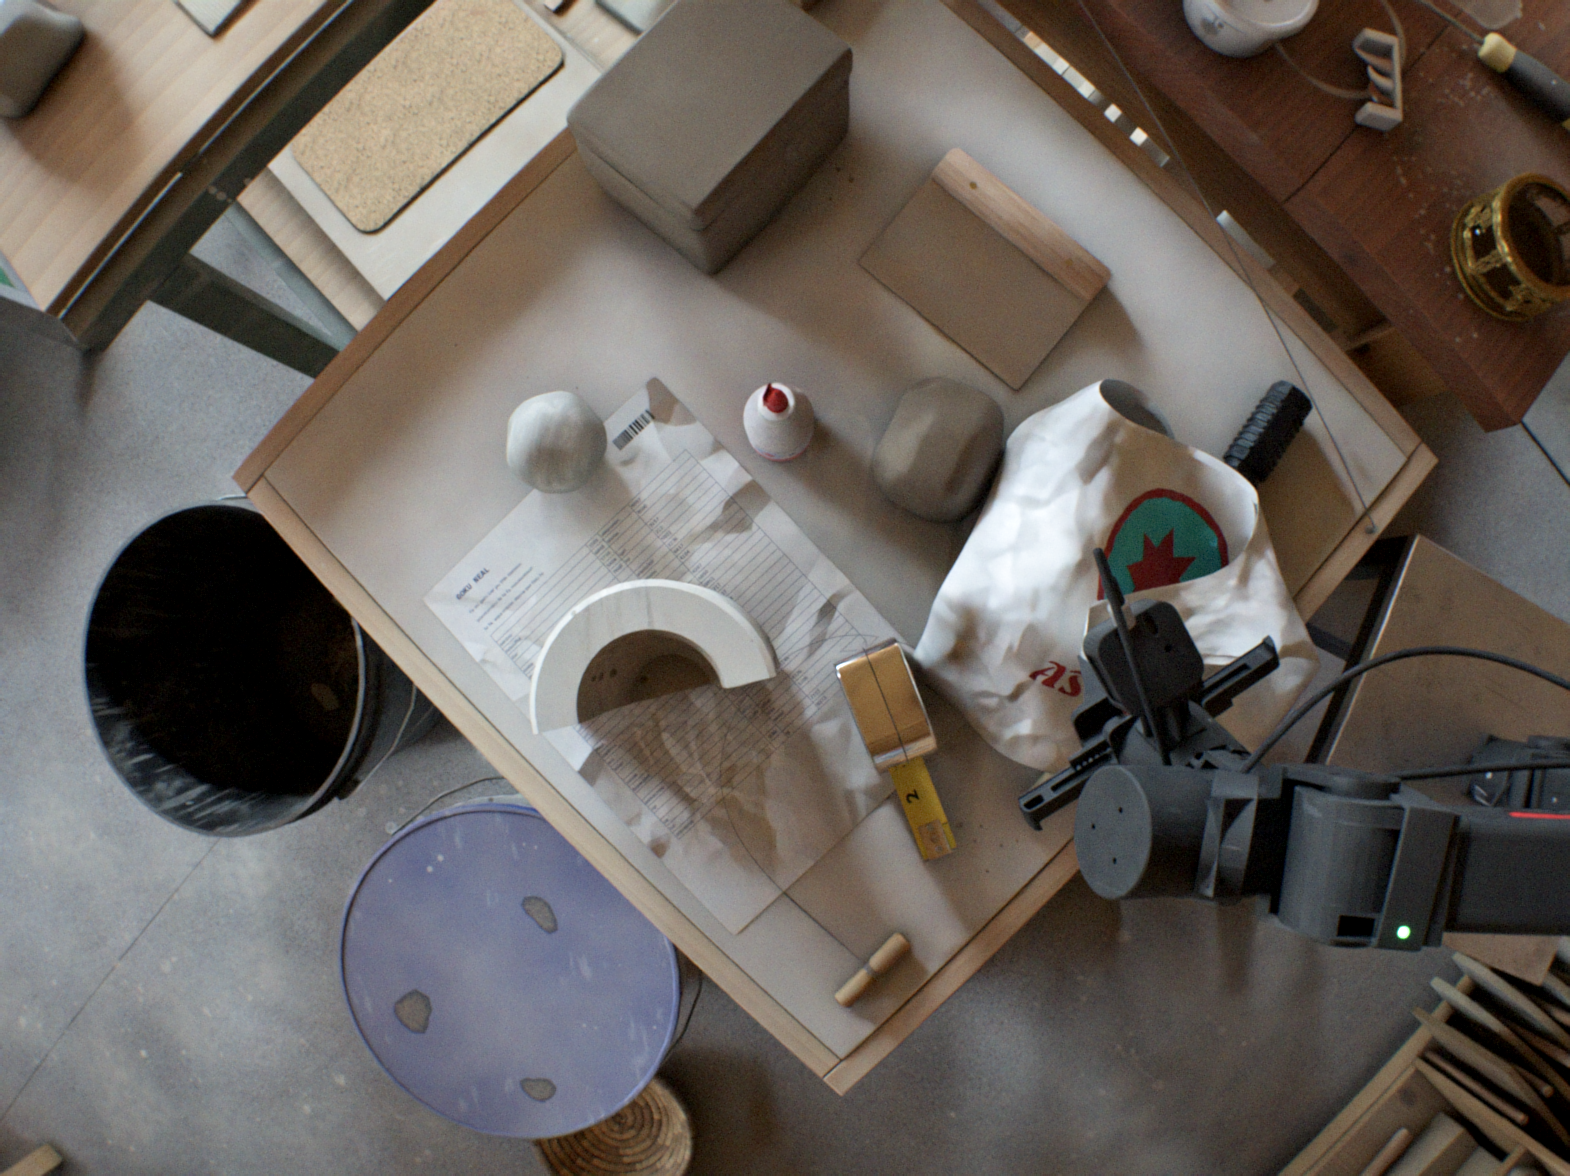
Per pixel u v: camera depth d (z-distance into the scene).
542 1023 1.072
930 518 0.739
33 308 1.332
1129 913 1.507
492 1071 1.070
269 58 0.674
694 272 0.778
